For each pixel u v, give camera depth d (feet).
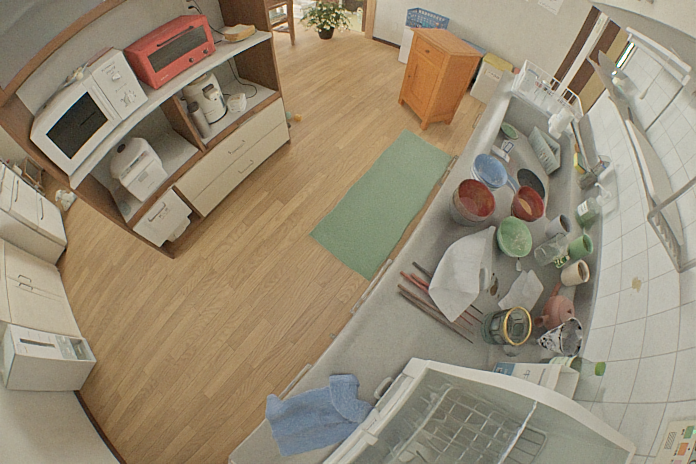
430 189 5.244
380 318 1.666
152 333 3.903
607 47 2.267
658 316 0.551
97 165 3.089
